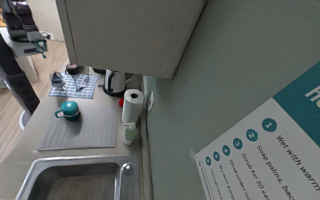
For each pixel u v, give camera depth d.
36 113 0.742
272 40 0.163
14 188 0.522
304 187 0.124
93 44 0.339
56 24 2.526
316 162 0.118
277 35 0.158
